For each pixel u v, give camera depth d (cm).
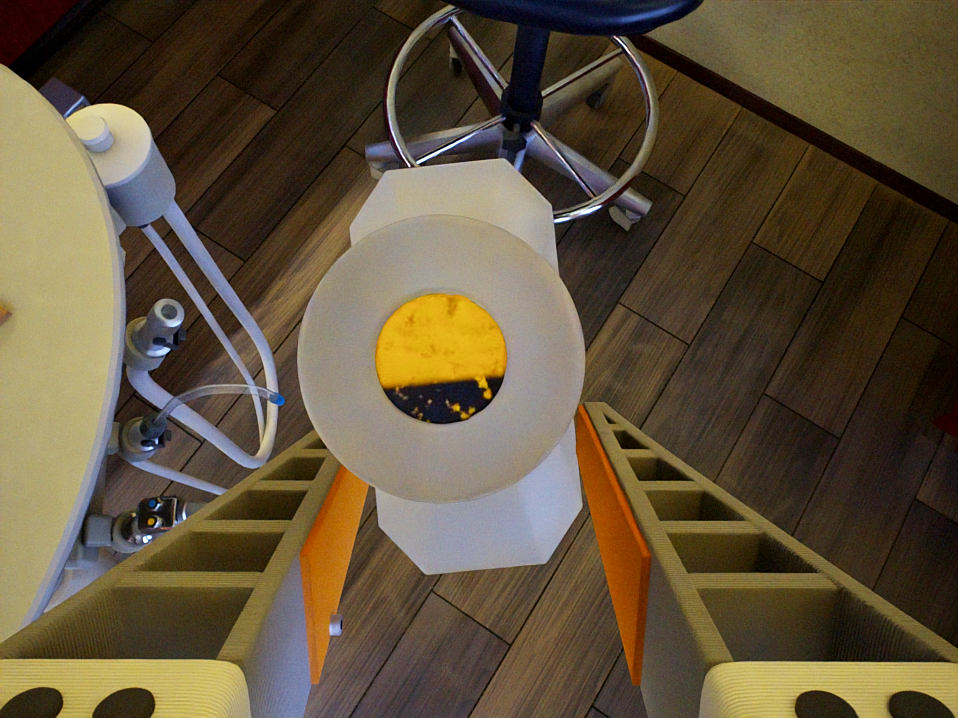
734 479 128.2
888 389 134.5
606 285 138.6
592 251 140.6
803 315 138.4
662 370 133.8
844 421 132.3
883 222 145.3
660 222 143.2
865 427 132.1
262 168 143.1
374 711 114.4
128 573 7.7
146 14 153.2
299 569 8.2
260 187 141.8
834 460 130.0
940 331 138.6
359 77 150.6
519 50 112.7
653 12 83.2
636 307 137.4
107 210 46.3
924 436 132.1
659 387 132.8
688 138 149.4
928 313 139.6
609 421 12.7
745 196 145.8
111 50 150.1
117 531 54.5
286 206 140.8
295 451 11.1
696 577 7.6
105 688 6.0
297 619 8.2
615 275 139.3
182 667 6.2
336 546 9.9
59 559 39.8
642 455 11.0
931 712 5.6
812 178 147.8
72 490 40.8
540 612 120.0
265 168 143.2
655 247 141.5
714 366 134.5
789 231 143.8
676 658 7.2
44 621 6.9
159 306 54.7
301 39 152.9
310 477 11.1
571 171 123.4
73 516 40.5
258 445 126.4
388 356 7.3
